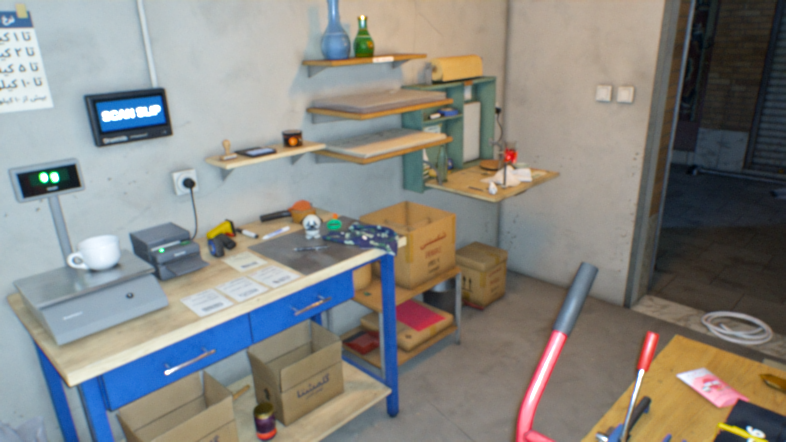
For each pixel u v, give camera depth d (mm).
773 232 4330
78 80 1736
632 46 2838
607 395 2516
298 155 2346
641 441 1335
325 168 2545
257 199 2318
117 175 1888
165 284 1773
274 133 2302
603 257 3285
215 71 2054
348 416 2190
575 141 3206
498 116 3346
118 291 1563
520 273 3751
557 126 3260
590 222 3282
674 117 3085
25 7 1595
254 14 2114
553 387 2581
